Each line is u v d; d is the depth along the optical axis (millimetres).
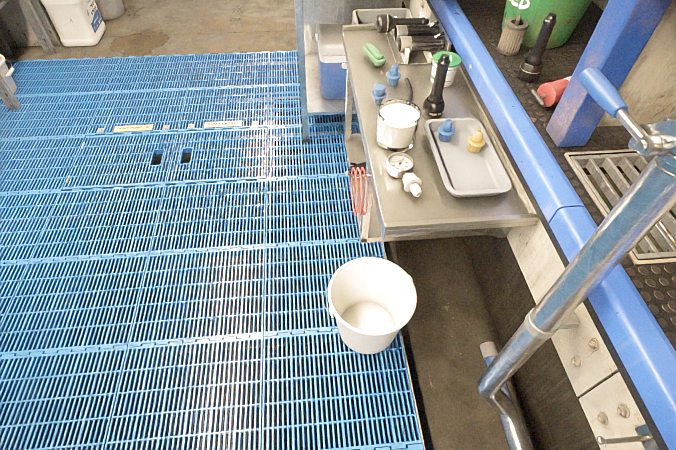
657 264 773
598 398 758
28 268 1774
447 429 1497
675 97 934
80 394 1466
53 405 1423
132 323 1618
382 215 920
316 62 2472
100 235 1884
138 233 1893
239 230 1911
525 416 1527
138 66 2793
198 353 1543
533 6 1181
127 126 2377
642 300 676
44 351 1548
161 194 2048
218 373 1535
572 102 910
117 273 1759
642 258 783
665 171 481
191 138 2317
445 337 1718
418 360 1656
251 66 2806
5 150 2241
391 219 913
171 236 1888
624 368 674
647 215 525
